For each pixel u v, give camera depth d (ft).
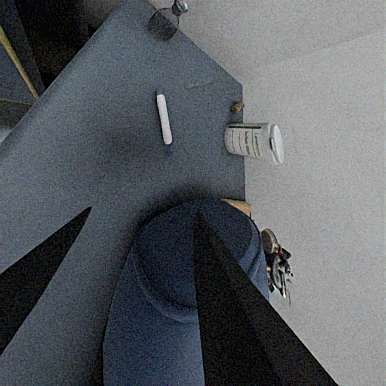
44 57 1.505
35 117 0.427
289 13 1.224
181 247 0.449
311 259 1.008
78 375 0.382
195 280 0.173
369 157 1.017
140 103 0.707
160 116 0.753
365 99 1.163
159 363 0.262
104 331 0.366
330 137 1.219
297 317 0.945
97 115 0.550
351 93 1.245
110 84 0.614
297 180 1.255
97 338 0.424
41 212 0.394
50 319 0.367
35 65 0.859
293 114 1.520
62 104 0.477
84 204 0.466
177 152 0.825
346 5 1.100
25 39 0.654
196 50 1.252
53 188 0.421
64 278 0.400
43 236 0.387
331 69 1.442
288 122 1.521
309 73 1.585
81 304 0.414
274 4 1.162
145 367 0.263
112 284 0.477
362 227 0.914
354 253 0.894
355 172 1.034
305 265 1.015
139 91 0.718
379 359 0.714
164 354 0.267
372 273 0.823
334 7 1.127
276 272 0.716
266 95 1.868
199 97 1.128
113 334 0.325
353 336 0.785
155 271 0.368
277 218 1.242
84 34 1.369
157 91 0.776
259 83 2.041
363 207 0.944
